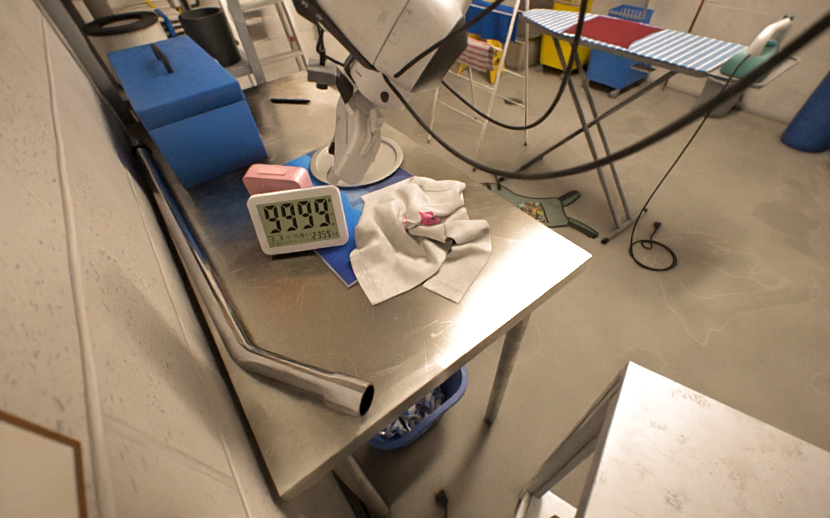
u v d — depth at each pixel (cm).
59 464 14.7
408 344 54.9
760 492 40.1
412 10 32.8
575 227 195.9
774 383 135.4
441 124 280.8
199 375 43.6
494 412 121.6
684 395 47.6
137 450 22.7
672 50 135.9
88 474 17.7
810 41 11.0
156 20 107.6
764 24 239.8
